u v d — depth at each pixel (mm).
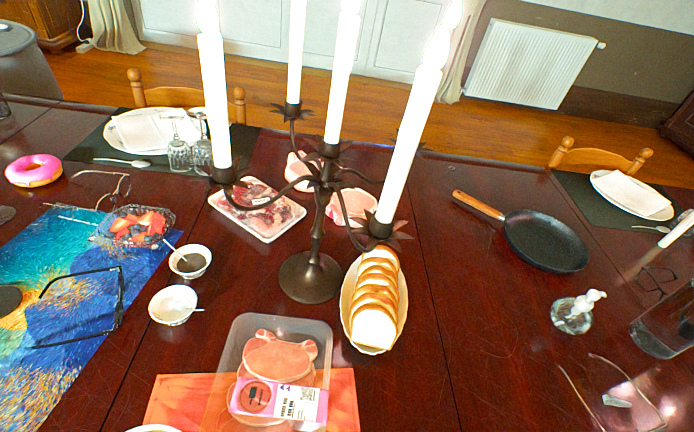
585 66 3519
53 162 825
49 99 1081
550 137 3343
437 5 3282
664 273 952
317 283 717
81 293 636
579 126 3675
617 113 3859
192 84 2930
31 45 1412
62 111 1045
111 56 3067
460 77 3437
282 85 3209
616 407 645
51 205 775
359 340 611
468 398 612
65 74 2704
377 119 3018
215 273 715
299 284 713
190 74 3063
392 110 3203
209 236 784
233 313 657
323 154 525
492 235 950
